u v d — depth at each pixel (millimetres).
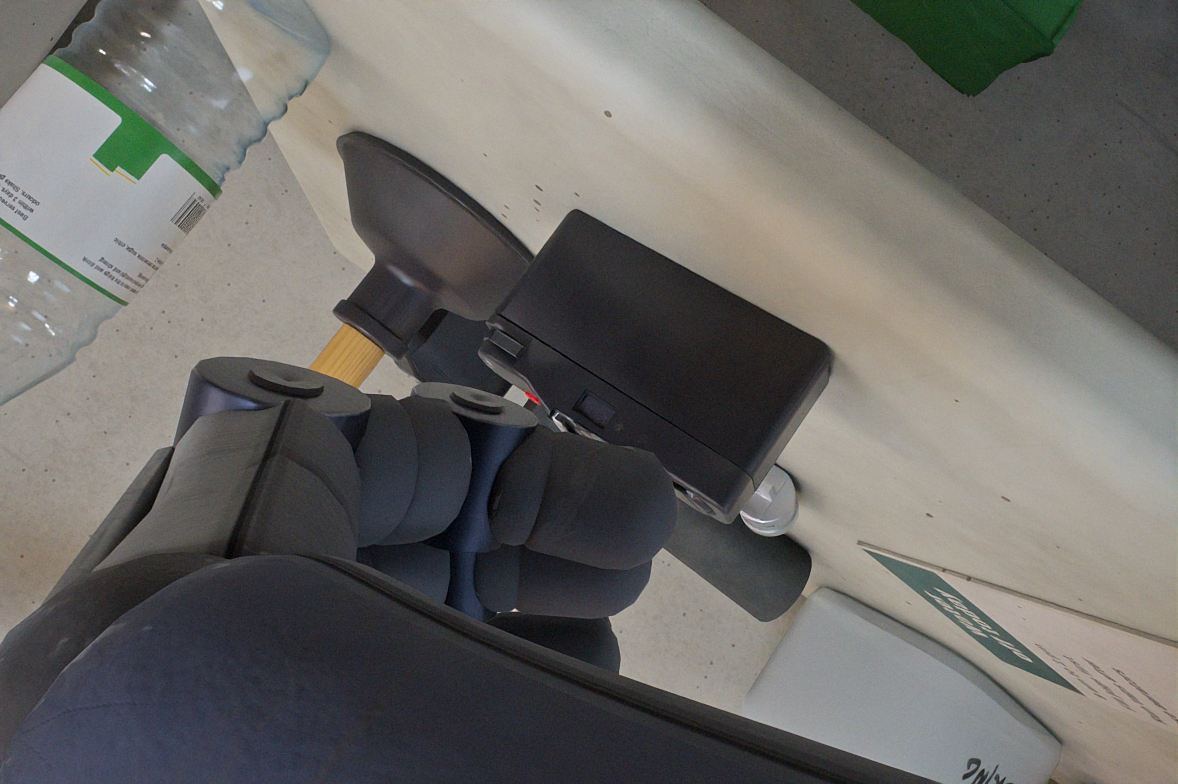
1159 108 949
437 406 84
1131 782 592
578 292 304
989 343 236
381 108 363
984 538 349
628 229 303
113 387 810
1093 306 240
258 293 833
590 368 294
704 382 284
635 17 236
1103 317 239
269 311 832
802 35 919
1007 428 252
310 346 831
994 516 320
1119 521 258
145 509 61
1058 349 236
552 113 262
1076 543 294
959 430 274
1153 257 926
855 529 470
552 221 347
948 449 293
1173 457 236
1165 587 278
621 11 236
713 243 268
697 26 238
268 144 851
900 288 236
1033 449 253
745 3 917
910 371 260
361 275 844
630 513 88
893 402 288
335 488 60
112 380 810
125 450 804
